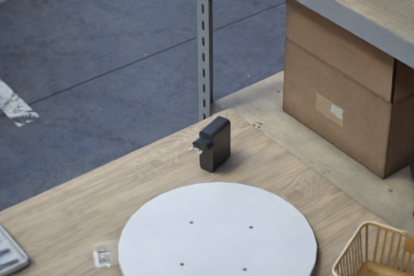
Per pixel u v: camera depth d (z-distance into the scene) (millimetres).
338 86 1913
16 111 2993
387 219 1803
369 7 1611
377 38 1577
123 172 1768
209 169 1765
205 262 1549
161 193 1719
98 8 3534
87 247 1602
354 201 1701
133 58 3251
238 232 1608
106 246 1604
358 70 1846
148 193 1719
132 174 1763
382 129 1848
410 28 1554
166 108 3010
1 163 2778
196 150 1823
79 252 1592
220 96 3065
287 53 2012
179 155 1810
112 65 3215
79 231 1634
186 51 3288
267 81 2191
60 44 3325
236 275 1524
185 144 1838
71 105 3022
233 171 1771
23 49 3298
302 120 2049
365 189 1876
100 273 1551
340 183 1892
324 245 1607
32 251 1592
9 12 3510
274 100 2129
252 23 3445
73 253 1589
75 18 3473
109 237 1623
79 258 1580
